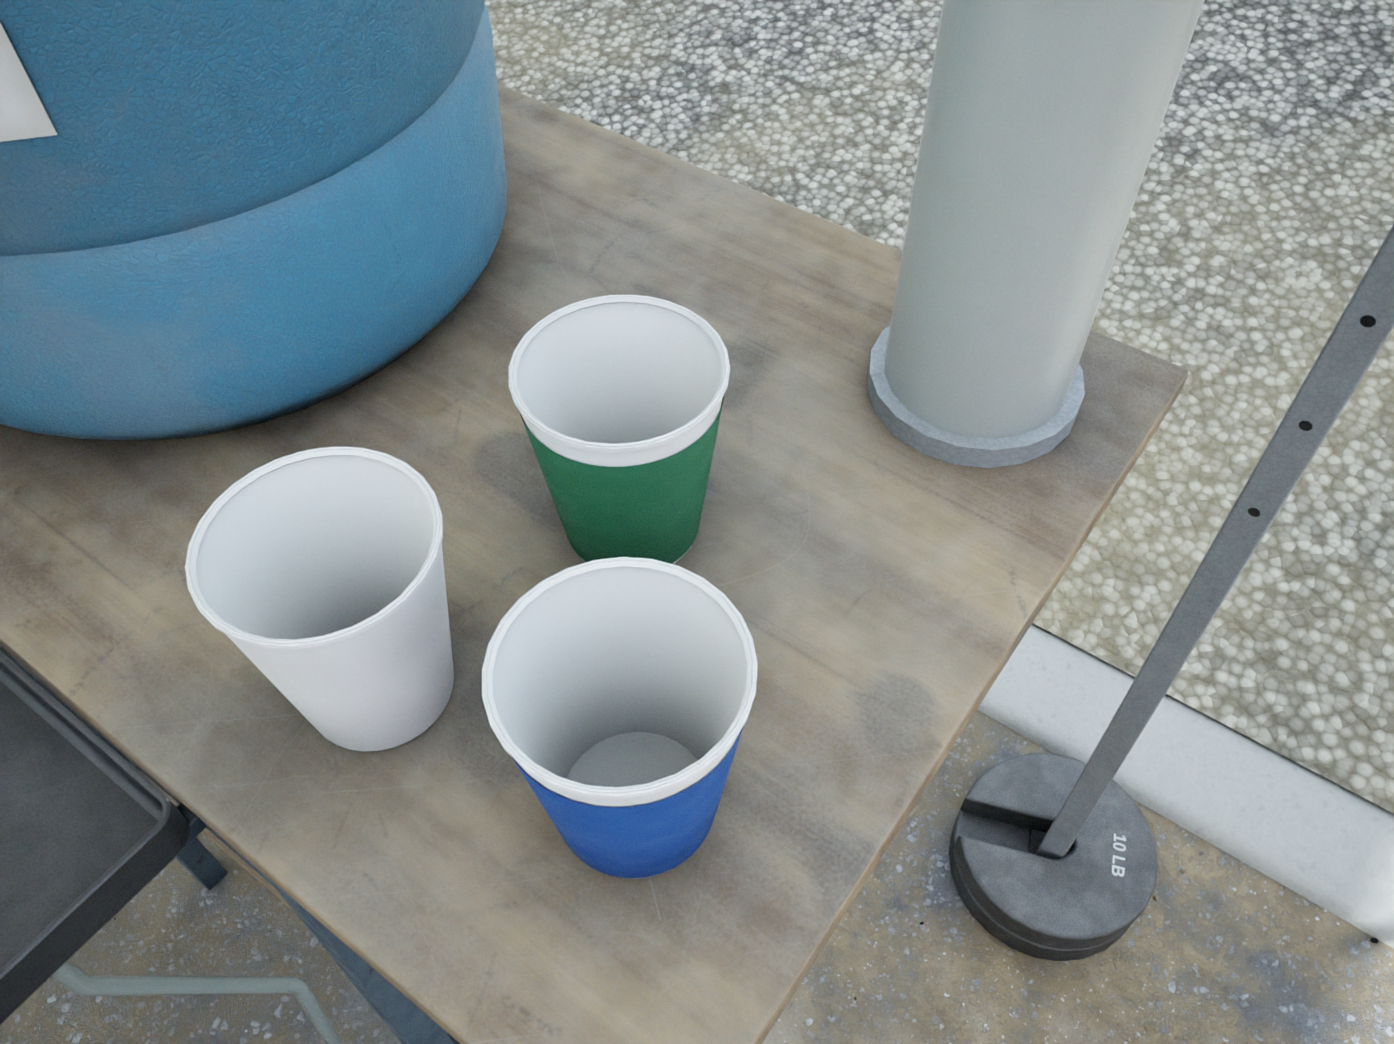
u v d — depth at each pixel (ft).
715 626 1.171
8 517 1.614
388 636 1.166
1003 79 1.233
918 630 1.475
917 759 1.359
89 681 1.440
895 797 1.328
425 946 1.224
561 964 1.211
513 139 2.209
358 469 1.289
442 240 1.684
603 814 1.056
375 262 1.582
